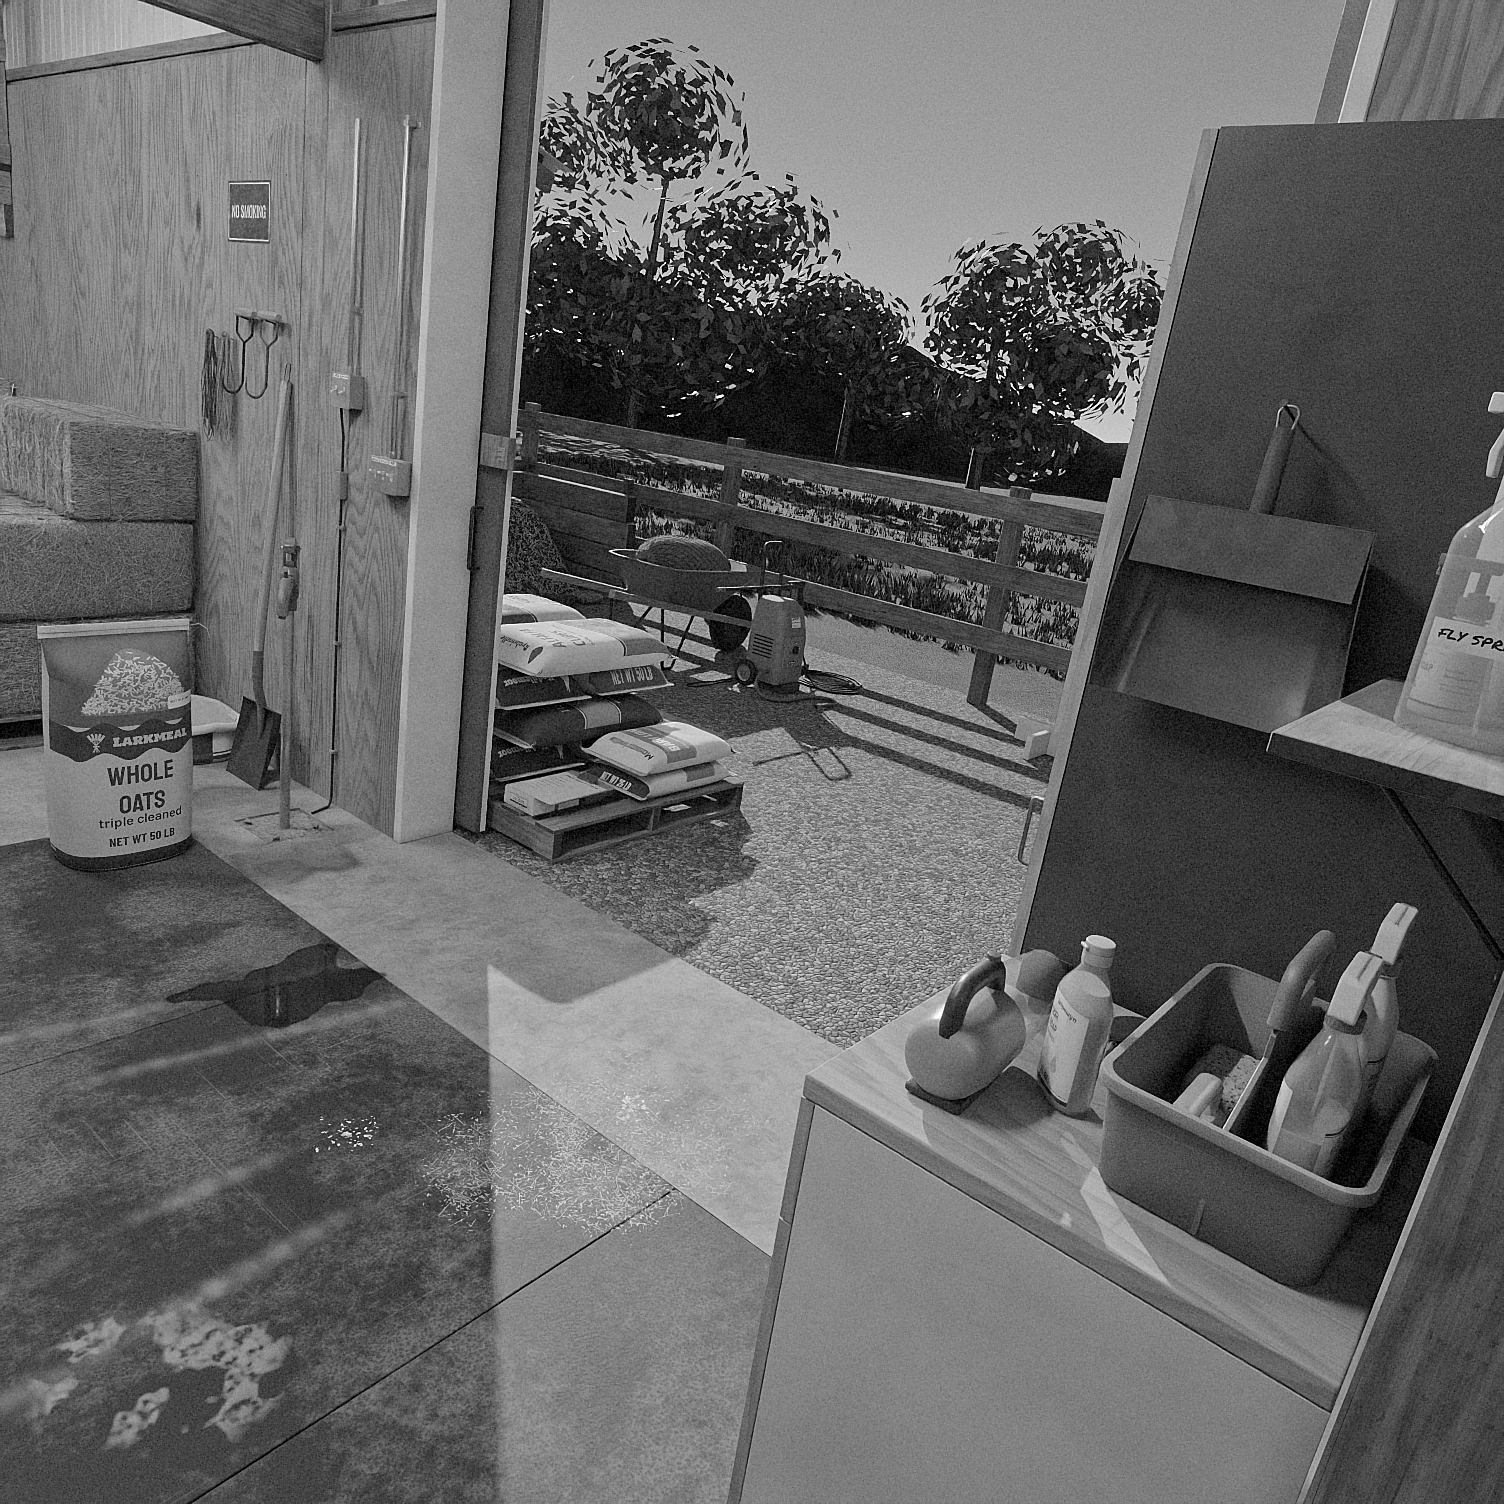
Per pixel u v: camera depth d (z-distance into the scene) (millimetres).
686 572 6477
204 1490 1595
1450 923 1275
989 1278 1139
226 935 3062
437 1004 2885
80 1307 1857
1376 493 1261
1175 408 1387
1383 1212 1165
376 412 3531
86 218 4649
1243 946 1428
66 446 3983
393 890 3460
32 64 5186
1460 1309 762
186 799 3441
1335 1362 954
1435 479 1223
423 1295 1983
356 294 3509
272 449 3963
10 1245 1958
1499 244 1158
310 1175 2228
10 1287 1875
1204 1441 1014
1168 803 1463
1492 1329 751
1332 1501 837
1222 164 1314
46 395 5175
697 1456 1758
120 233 4472
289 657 3618
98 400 4824
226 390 3913
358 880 3491
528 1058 2715
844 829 4541
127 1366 1765
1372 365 1246
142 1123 2302
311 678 4016
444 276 3292
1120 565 1379
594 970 3166
